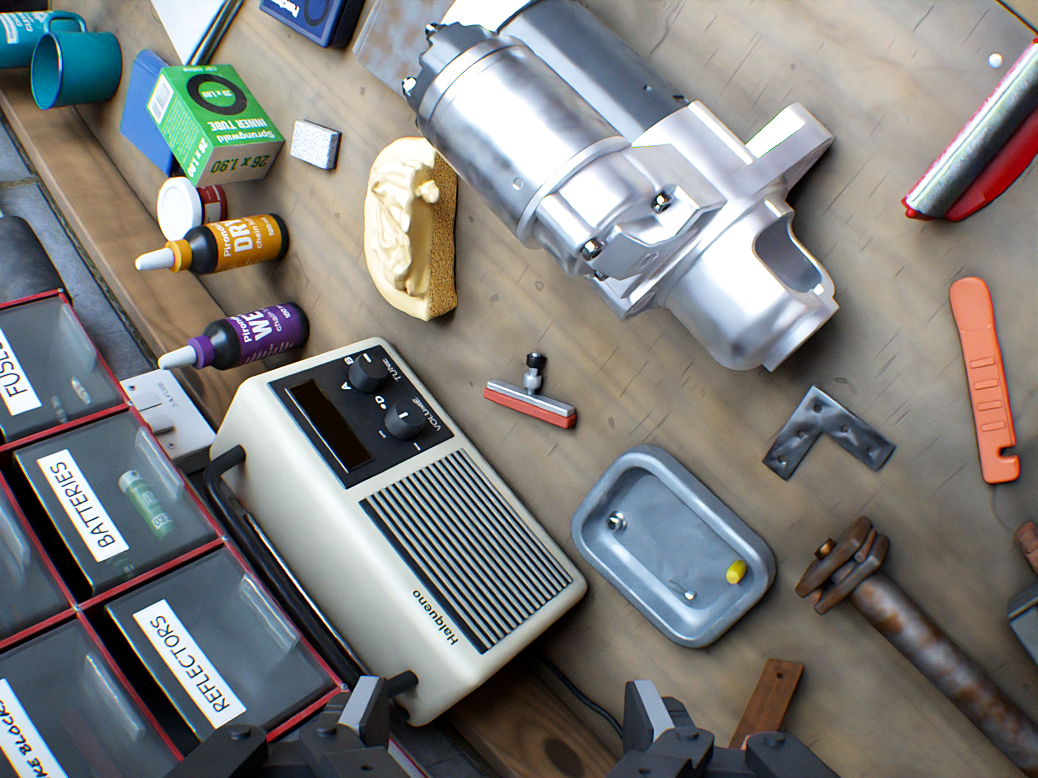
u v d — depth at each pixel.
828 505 0.484
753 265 0.387
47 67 0.774
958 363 0.419
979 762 0.457
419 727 0.592
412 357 0.642
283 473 0.528
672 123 0.402
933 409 0.433
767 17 0.429
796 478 0.492
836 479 0.477
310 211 0.666
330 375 0.577
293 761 0.162
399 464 0.562
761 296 0.386
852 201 0.432
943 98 0.387
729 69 0.450
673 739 0.169
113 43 0.772
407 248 0.545
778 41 0.429
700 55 0.457
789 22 0.423
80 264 0.734
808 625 0.510
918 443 0.443
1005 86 0.324
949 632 0.455
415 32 0.537
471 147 0.361
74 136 0.823
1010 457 0.407
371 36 0.559
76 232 0.748
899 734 0.488
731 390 0.502
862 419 0.459
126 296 0.713
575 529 0.567
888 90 0.403
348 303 0.667
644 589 0.560
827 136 0.410
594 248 0.345
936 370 0.427
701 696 0.571
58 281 0.561
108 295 0.728
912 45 0.388
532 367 0.567
